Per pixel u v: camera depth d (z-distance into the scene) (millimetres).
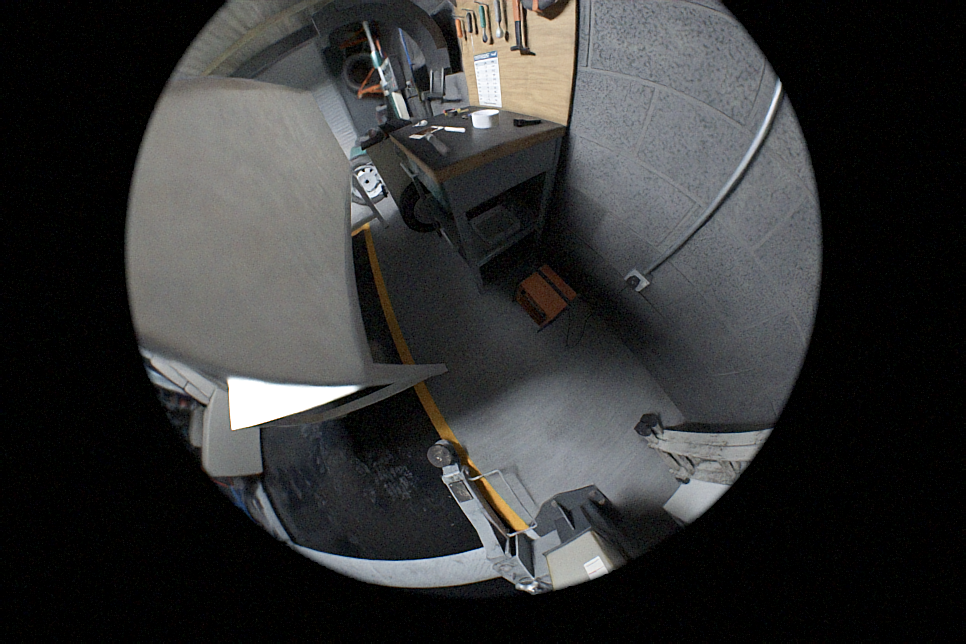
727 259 202
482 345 934
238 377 65
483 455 560
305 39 930
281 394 235
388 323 1077
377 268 1372
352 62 1315
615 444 444
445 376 849
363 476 444
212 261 81
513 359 862
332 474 405
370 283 1291
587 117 429
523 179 586
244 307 114
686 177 257
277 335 149
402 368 468
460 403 750
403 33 831
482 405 733
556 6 205
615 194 501
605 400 616
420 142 539
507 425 650
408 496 393
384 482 439
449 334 996
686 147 220
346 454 525
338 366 229
